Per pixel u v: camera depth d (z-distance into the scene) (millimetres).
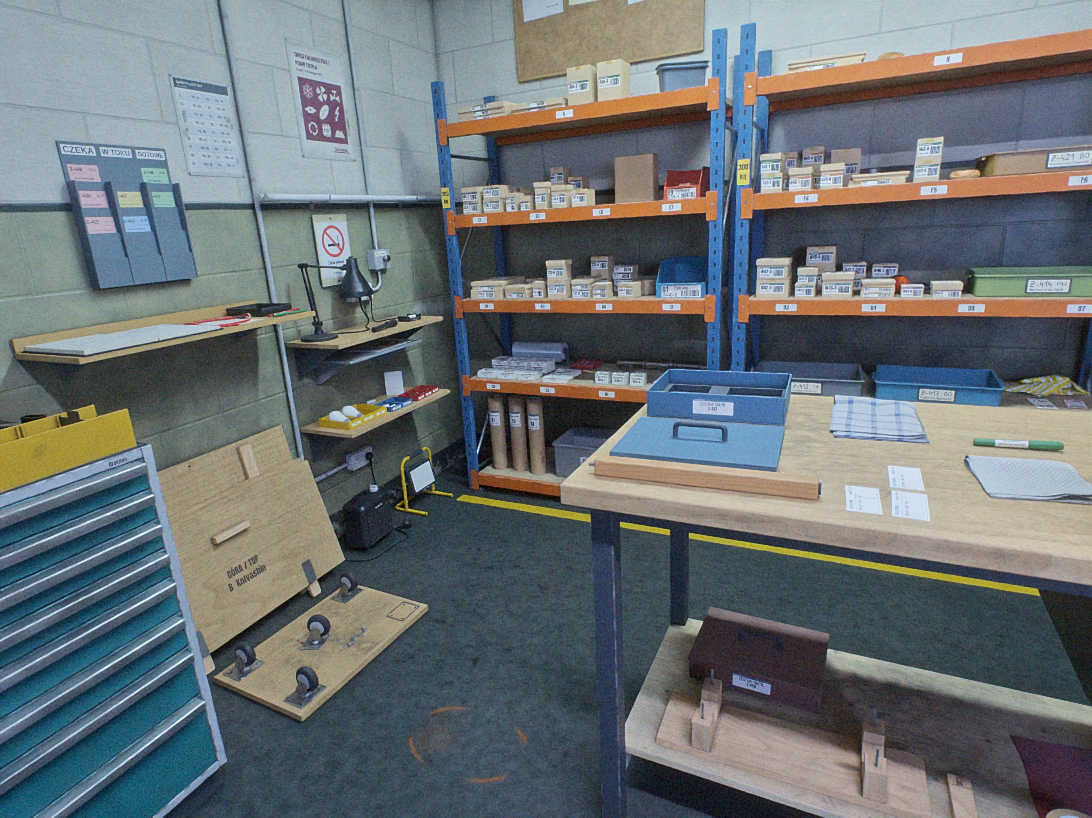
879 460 1174
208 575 2129
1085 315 2050
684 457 1209
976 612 2144
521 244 3431
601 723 1325
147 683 1385
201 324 2121
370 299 2953
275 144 2476
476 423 3896
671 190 2618
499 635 2176
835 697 1547
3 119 1690
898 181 2215
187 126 2147
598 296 2832
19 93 1718
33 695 1211
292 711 1853
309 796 1596
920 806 1235
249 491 2319
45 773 1239
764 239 2866
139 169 2013
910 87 2464
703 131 2877
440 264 3517
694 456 1211
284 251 2551
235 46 2290
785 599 2279
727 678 1590
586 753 1674
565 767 1635
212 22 2204
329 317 2797
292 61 2517
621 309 2740
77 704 1283
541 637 2152
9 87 1697
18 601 1151
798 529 981
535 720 1795
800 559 2531
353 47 2811
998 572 914
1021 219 2461
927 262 2635
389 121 3058
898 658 1951
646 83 2928
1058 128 2341
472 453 3315
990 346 2619
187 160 2156
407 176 3208
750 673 1551
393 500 3291
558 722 1783
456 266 3046
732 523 1026
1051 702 1492
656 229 3090
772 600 2277
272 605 2308
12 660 1175
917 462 1155
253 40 2355
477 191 2943
